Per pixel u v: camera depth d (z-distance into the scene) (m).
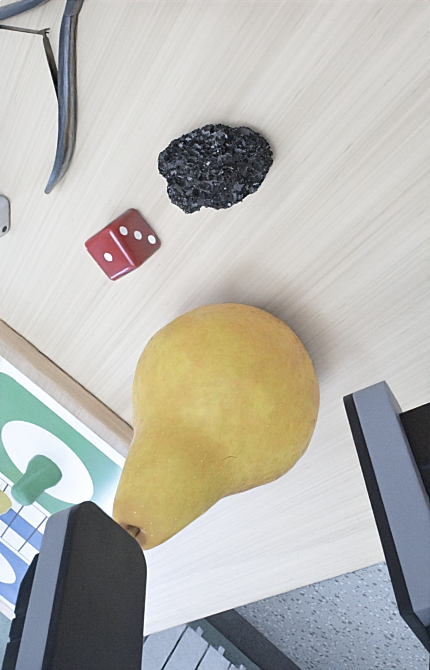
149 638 1.709
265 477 0.227
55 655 0.093
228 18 0.197
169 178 0.215
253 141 0.203
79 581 0.105
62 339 0.336
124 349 0.316
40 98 0.250
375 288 0.227
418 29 0.174
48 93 0.246
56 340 0.339
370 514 0.299
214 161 0.205
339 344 0.249
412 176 0.198
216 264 0.256
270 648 1.991
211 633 1.933
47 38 0.229
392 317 0.231
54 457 0.389
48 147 0.262
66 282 0.307
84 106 0.242
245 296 0.258
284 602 1.823
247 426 0.213
